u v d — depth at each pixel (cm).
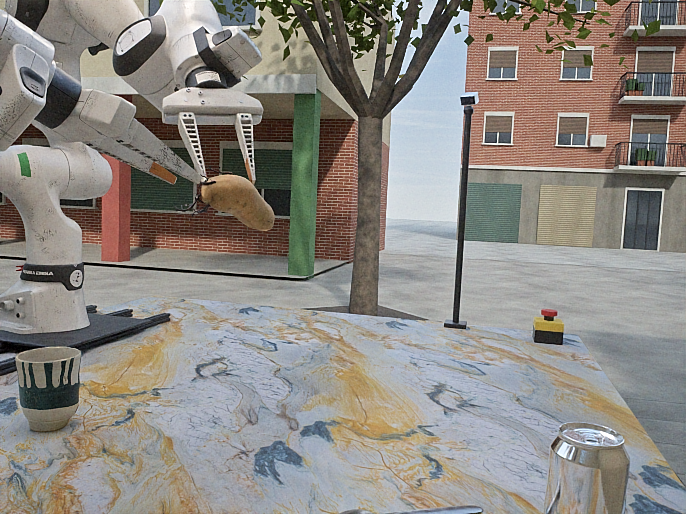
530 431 81.0
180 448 70.2
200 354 114.4
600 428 50.0
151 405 84.5
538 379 107.4
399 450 72.7
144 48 82.0
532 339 142.4
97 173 122.1
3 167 107.4
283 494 60.2
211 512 55.9
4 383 90.7
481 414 87.2
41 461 64.7
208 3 85.6
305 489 61.5
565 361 121.8
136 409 82.6
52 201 113.8
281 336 133.6
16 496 56.7
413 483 64.0
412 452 72.3
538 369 114.5
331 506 58.2
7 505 54.9
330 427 79.4
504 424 83.4
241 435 75.2
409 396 94.3
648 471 69.2
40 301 114.9
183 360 109.5
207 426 77.7
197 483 61.6
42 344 106.1
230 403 87.1
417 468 67.8
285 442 73.6
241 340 127.8
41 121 54.4
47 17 105.1
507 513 58.2
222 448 70.9
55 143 120.2
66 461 65.0
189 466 65.5
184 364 106.8
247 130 77.1
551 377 109.1
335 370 107.6
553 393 99.1
